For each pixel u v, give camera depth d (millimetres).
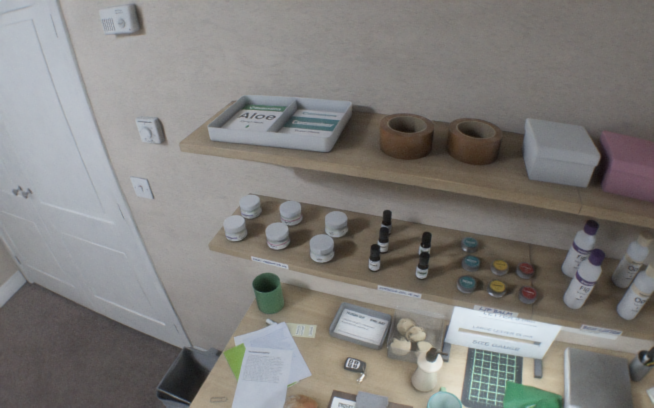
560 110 735
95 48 1055
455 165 705
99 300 2246
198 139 843
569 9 613
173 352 2172
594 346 1086
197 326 1904
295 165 763
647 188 579
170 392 1723
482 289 850
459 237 990
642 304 696
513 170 685
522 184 649
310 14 803
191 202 1323
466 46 733
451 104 820
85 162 1440
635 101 657
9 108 1417
